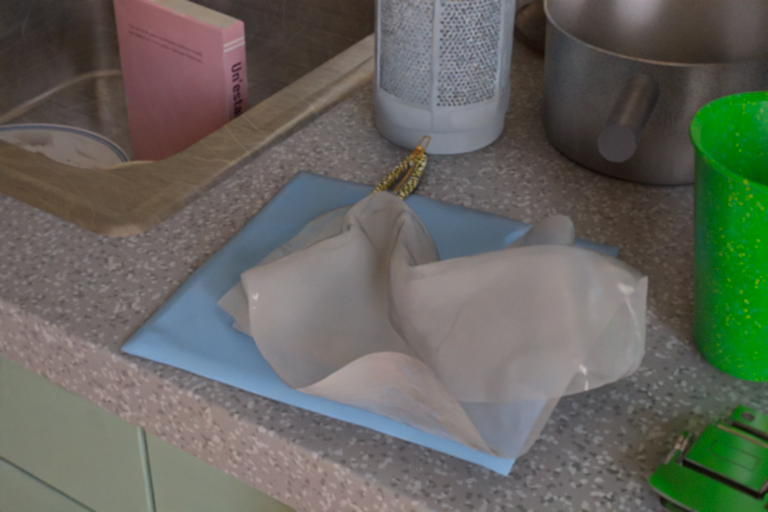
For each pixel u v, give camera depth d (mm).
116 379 518
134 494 642
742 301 473
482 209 612
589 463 460
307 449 465
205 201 615
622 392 495
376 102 665
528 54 768
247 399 488
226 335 519
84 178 628
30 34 1043
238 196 620
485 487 449
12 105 1047
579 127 633
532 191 627
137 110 870
